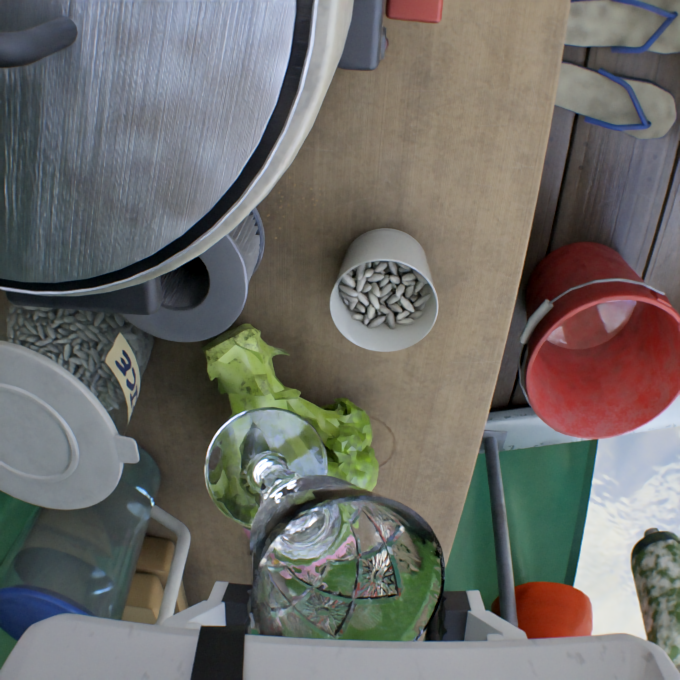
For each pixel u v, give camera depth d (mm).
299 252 491
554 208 1022
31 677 153
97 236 247
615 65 868
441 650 179
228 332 512
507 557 1021
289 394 500
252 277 507
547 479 1341
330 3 201
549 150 964
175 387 581
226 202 242
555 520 1239
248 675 166
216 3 190
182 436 618
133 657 169
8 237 248
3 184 229
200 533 707
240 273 428
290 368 557
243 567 740
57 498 468
